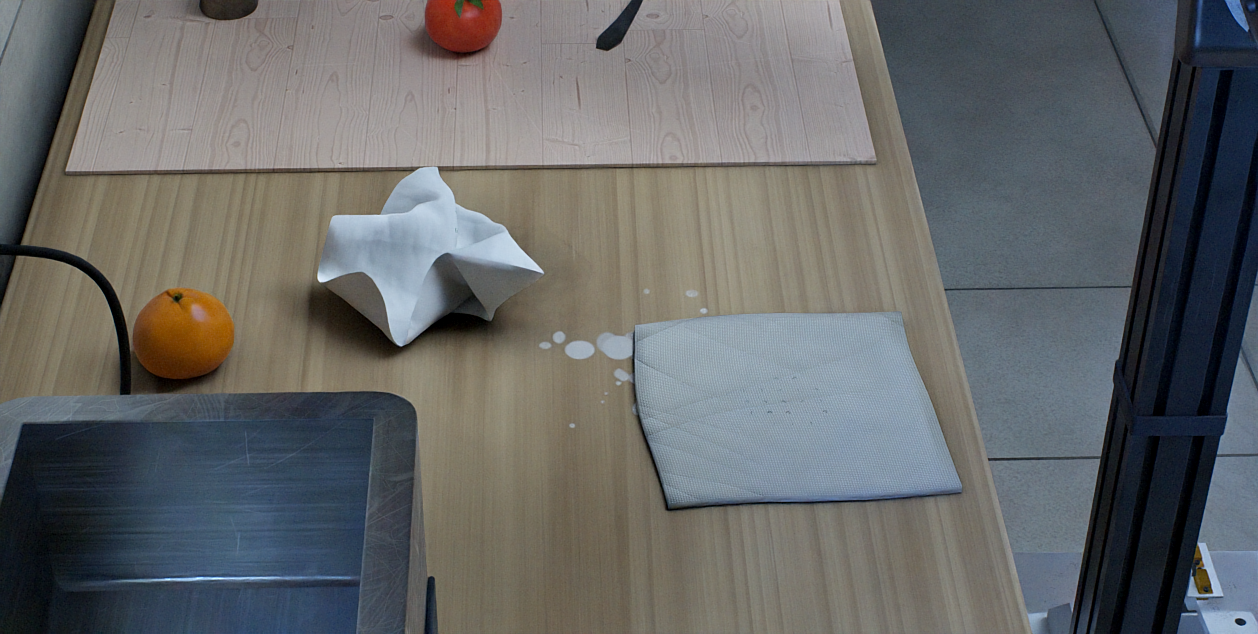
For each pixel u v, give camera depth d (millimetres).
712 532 1244
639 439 1308
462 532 1243
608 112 1591
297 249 1461
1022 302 2925
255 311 1407
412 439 1014
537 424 1319
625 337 1386
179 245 1464
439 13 1633
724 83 1624
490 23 1638
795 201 1508
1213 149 1375
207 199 1507
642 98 1607
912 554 1230
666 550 1232
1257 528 2576
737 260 1453
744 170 1538
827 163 1543
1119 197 3123
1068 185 3146
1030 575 1832
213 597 1076
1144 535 1558
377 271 1399
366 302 1371
